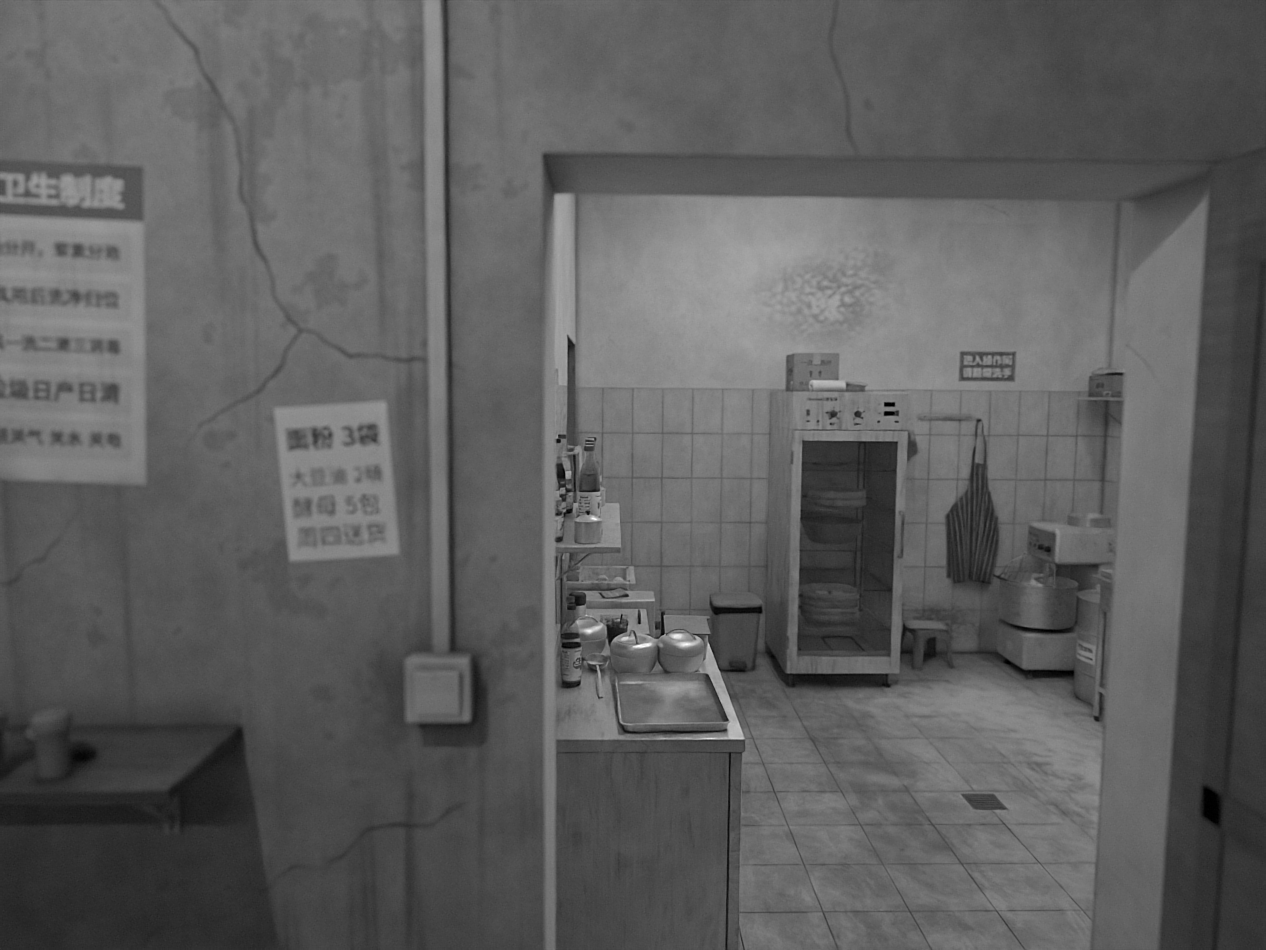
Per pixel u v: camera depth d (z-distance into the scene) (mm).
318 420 1175
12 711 1202
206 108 1135
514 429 1183
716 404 5785
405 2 1129
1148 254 1373
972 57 1153
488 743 1222
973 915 2958
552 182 1313
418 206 1153
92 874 1225
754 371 5771
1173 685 1306
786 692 5158
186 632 1197
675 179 1289
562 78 1143
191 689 1205
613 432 5785
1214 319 1152
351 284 1160
